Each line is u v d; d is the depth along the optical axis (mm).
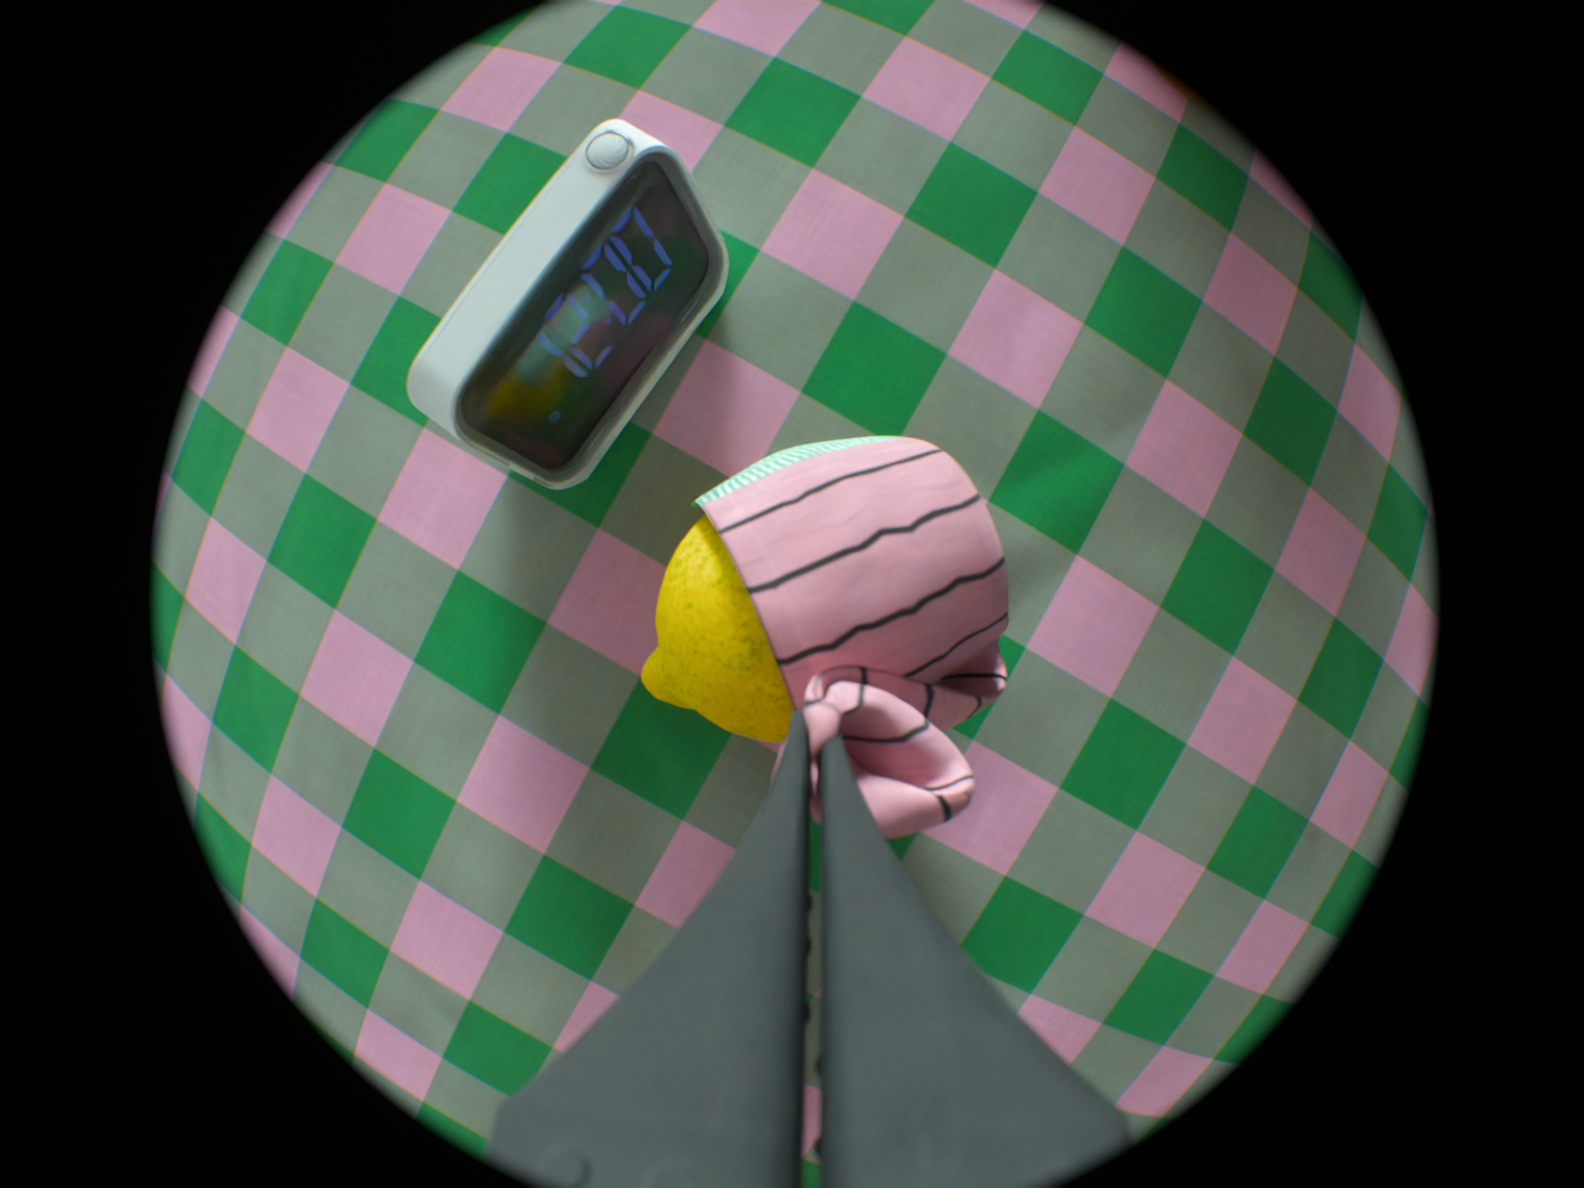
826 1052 55
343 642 195
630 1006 56
